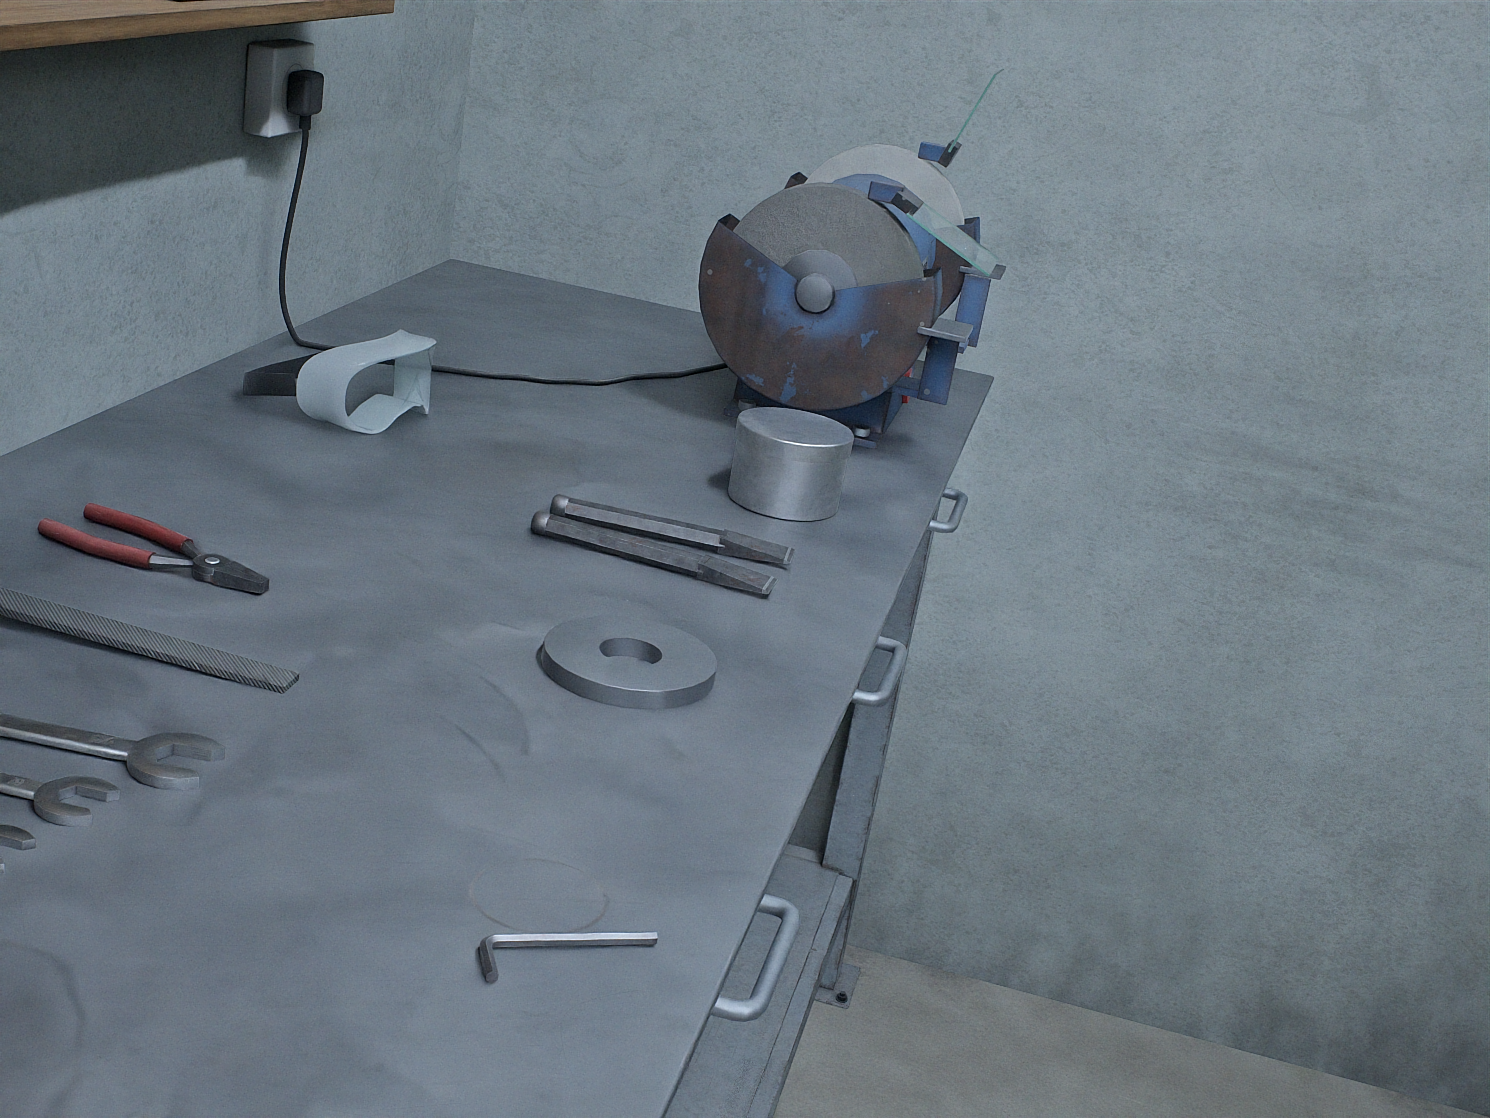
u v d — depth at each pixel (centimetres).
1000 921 249.2
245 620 123.2
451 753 110.6
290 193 187.4
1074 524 229.2
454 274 223.2
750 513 159.8
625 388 189.5
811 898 230.1
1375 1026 241.8
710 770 114.1
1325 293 213.6
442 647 124.3
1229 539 225.4
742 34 219.0
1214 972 244.5
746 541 149.1
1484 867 231.5
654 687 120.6
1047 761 240.2
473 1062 83.8
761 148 222.9
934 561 234.9
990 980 252.5
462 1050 84.4
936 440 190.4
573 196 230.1
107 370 160.5
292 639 121.6
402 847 99.9
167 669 114.7
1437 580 221.3
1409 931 236.5
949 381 180.0
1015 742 240.4
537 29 224.4
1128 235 216.5
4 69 136.2
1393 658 225.6
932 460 183.6
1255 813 236.1
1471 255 208.7
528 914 95.8
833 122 220.0
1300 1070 245.2
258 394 162.1
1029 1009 248.1
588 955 93.2
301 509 143.5
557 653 123.1
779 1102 220.7
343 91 194.0
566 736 115.1
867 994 245.1
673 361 202.4
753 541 149.4
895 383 175.7
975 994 249.4
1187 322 218.2
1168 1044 245.8
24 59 138.4
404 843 100.3
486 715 116.0
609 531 145.3
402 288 212.7
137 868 93.8
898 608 224.1
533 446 167.1
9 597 117.4
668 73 222.5
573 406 180.6
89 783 99.5
